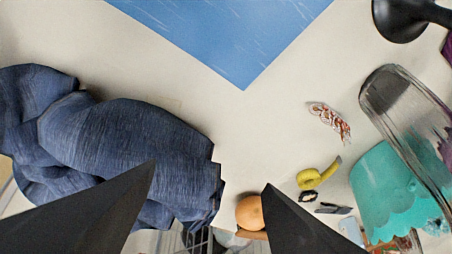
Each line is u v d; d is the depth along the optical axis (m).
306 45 0.192
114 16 0.172
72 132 0.155
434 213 0.248
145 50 0.198
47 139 0.148
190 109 0.249
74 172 0.214
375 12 0.155
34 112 0.183
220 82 0.224
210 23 0.172
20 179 0.226
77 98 0.189
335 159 0.310
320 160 0.311
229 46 0.187
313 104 0.232
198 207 0.186
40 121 0.151
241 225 0.339
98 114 0.179
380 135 0.273
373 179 0.263
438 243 0.578
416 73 0.199
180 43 0.185
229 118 0.258
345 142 0.284
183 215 0.210
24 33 0.169
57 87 0.183
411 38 0.165
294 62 0.206
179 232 1.692
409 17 0.135
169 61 0.207
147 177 0.081
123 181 0.065
